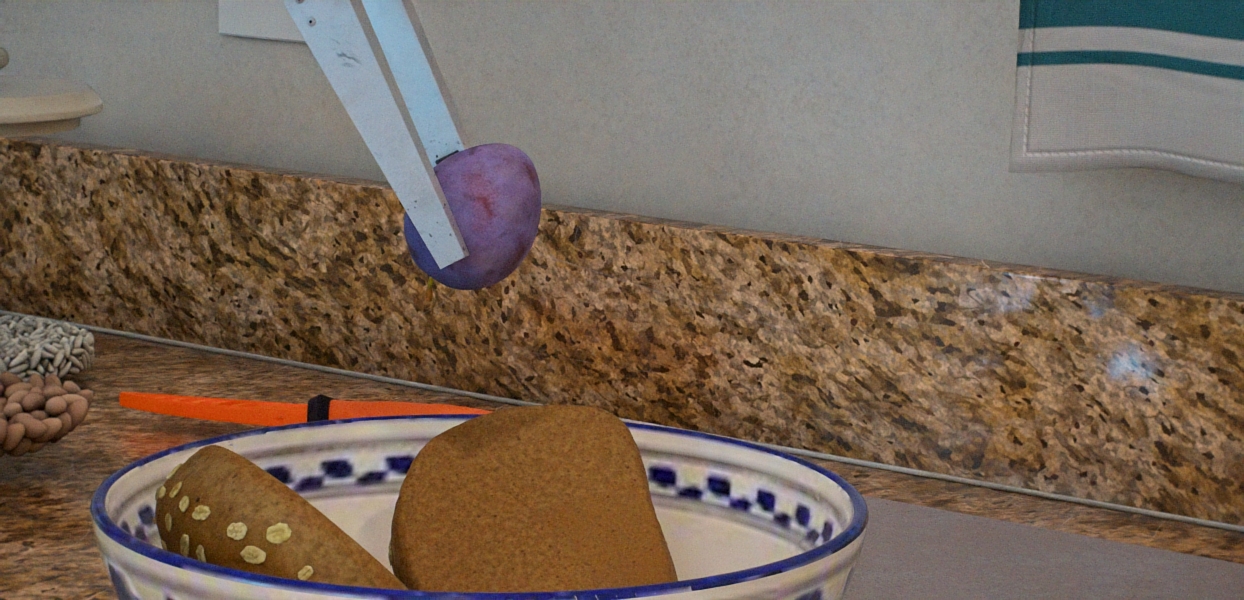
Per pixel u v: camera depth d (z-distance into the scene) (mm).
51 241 1841
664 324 1599
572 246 1626
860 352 1534
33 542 1369
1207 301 1426
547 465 1130
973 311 1495
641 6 1609
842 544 1023
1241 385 1421
